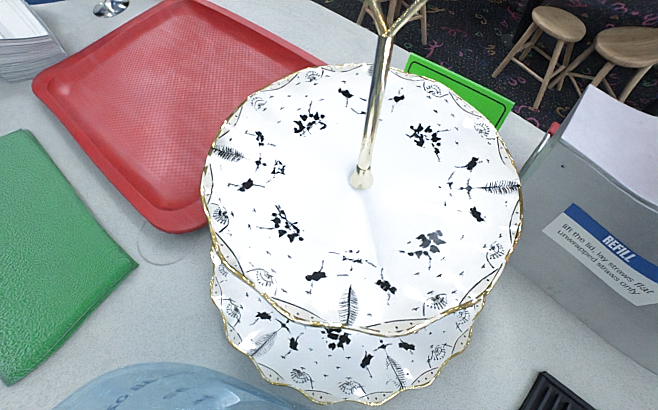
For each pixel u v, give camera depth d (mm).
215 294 316
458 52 2108
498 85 1975
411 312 180
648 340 288
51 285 327
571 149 232
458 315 314
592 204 245
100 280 333
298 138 247
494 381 309
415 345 305
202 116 451
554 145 241
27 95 476
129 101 463
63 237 353
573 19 1637
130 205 388
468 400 301
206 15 556
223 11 543
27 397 288
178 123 445
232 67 499
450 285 188
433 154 243
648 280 247
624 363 315
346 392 278
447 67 2032
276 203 219
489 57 2101
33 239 352
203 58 508
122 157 414
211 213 201
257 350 293
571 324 335
